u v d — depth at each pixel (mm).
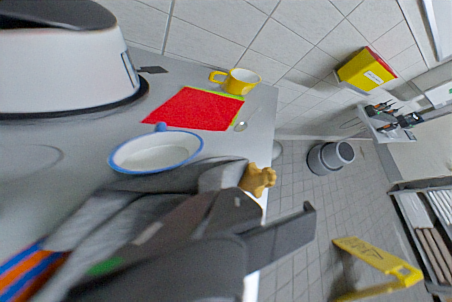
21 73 142
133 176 181
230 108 374
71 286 55
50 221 156
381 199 1688
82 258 137
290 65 502
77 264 135
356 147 2069
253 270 81
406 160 2042
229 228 85
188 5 290
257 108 438
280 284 722
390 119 987
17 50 129
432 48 595
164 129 218
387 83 784
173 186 195
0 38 116
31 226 149
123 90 227
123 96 235
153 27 311
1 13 117
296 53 460
